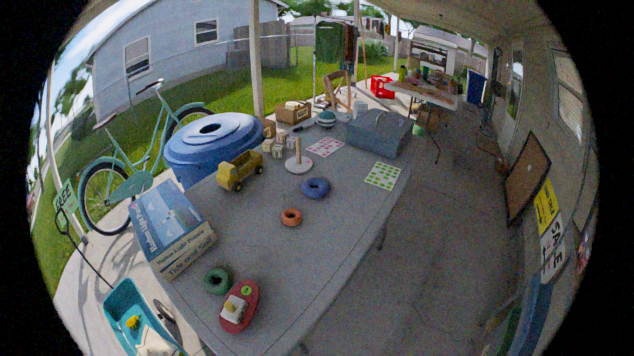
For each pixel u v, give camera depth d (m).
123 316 0.591
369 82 5.185
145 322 0.633
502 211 1.575
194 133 1.046
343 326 0.975
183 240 0.435
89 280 0.798
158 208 0.497
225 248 0.522
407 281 1.171
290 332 0.362
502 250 1.222
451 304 0.987
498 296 0.911
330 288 0.446
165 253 0.399
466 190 1.844
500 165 2.061
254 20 2.003
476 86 4.461
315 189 0.674
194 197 0.670
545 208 0.821
